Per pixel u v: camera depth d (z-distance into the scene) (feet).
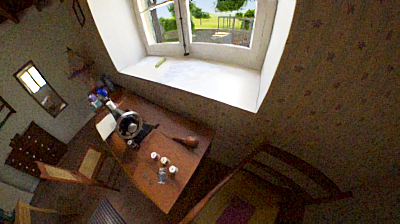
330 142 0.754
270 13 1.166
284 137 1.202
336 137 0.665
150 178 1.252
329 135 0.726
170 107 2.414
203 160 1.940
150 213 2.295
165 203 1.016
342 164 0.730
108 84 2.874
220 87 1.644
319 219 1.000
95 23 1.525
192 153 1.528
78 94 4.391
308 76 0.602
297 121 0.931
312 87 0.627
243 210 1.541
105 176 3.015
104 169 3.229
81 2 1.089
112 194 2.551
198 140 1.681
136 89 2.884
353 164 0.567
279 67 0.720
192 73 2.021
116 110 1.356
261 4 1.111
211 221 1.470
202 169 3.424
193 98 1.693
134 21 2.484
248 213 1.482
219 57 2.361
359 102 0.340
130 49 2.868
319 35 0.369
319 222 0.932
